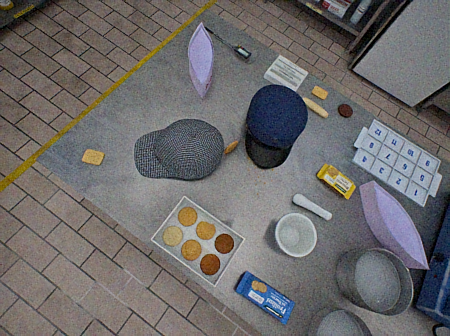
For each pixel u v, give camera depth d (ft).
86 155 2.359
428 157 2.860
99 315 4.295
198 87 2.681
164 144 2.175
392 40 5.637
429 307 2.156
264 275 2.222
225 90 2.823
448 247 2.350
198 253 2.179
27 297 4.257
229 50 3.025
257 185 2.495
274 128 2.286
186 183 2.410
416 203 2.644
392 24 5.417
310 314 2.165
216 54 2.979
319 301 2.209
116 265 4.580
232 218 2.355
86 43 6.103
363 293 2.271
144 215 2.261
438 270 2.293
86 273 4.477
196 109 2.694
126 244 4.719
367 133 2.836
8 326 4.105
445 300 2.128
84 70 5.846
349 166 2.703
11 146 5.052
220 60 2.957
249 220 2.369
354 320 2.157
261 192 2.476
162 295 4.515
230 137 2.634
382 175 2.704
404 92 6.380
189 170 2.265
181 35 3.008
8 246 4.468
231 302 2.117
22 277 4.341
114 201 2.268
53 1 6.392
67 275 4.430
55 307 4.257
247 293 1.997
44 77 5.654
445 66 5.451
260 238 2.326
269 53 3.091
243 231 2.328
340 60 7.000
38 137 5.181
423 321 2.269
